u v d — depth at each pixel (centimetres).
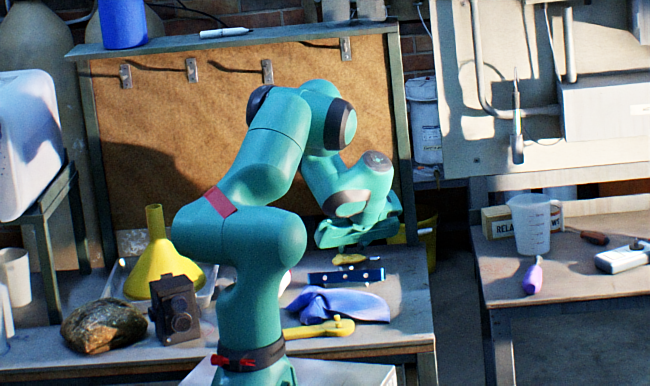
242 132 300.6
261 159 221.2
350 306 268.2
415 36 499.8
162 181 303.2
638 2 273.5
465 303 458.2
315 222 514.3
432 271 489.8
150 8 474.1
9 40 462.1
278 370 217.7
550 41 286.2
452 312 451.6
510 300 252.8
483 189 298.9
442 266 495.6
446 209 512.2
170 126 300.7
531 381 393.6
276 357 217.5
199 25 500.8
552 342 419.3
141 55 297.8
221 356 215.7
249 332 215.2
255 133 225.5
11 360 259.9
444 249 513.4
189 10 494.8
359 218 281.7
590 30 289.7
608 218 292.9
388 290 279.0
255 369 214.8
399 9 496.0
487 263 273.4
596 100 281.7
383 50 296.4
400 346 253.1
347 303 267.8
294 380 220.6
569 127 282.9
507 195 486.4
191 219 216.9
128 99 299.8
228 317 215.5
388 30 284.5
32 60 461.7
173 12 500.1
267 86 243.3
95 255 483.9
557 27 289.7
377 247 305.8
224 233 212.8
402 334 255.7
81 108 480.0
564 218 296.0
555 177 298.0
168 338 259.8
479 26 285.6
